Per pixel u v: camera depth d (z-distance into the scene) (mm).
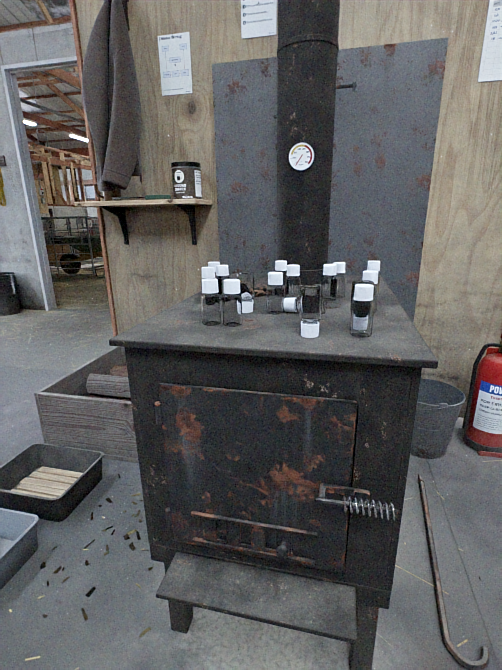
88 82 1467
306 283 1046
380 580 639
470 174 1442
